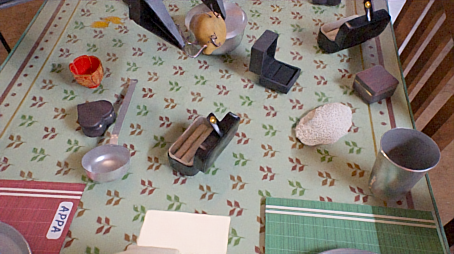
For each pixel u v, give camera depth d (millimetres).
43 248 627
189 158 708
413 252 620
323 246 624
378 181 648
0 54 2050
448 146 1686
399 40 1081
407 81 953
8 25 2191
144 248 538
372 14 827
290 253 617
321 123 751
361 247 624
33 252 624
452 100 733
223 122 662
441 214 1498
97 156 720
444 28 840
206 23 603
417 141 634
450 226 683
